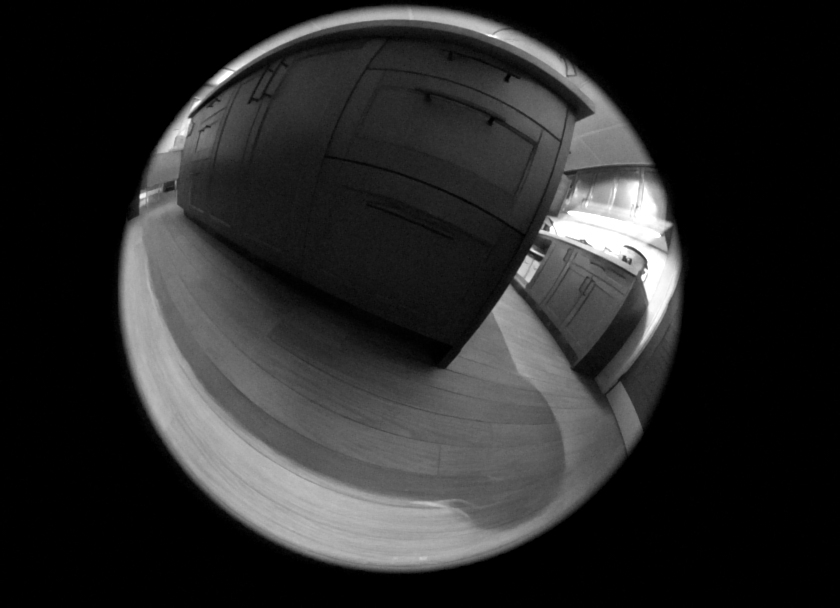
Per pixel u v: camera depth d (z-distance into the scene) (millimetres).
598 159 815
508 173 255
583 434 288
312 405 281
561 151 183
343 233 380
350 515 105
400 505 145
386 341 531
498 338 790
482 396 448
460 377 497
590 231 1256
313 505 100
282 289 528
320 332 457
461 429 334
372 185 314
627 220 516
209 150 268
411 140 264
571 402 480
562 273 1199
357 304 454
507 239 310
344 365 402
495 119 200
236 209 389
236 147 283
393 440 276
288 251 431
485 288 368
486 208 294
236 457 102
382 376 416
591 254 852
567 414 408
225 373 220
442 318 432
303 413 257
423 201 313
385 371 433
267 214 388
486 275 354
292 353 362
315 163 304
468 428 340
